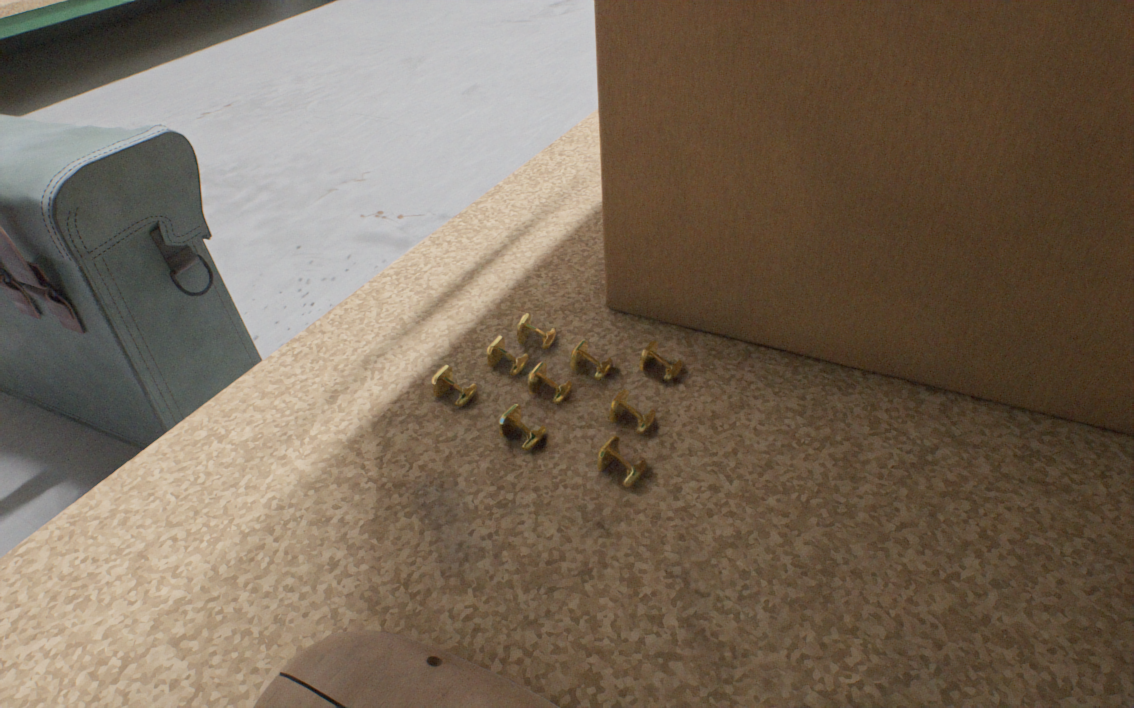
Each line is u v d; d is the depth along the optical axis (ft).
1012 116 0.871
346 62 4.693
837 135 0.981
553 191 1.781
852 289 1.110
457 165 3.342
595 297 1.416
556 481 1.060
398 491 1.066
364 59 4.717
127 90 4.554
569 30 4.908
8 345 2.055
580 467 1.078
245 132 3.852
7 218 1.600
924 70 0.885
